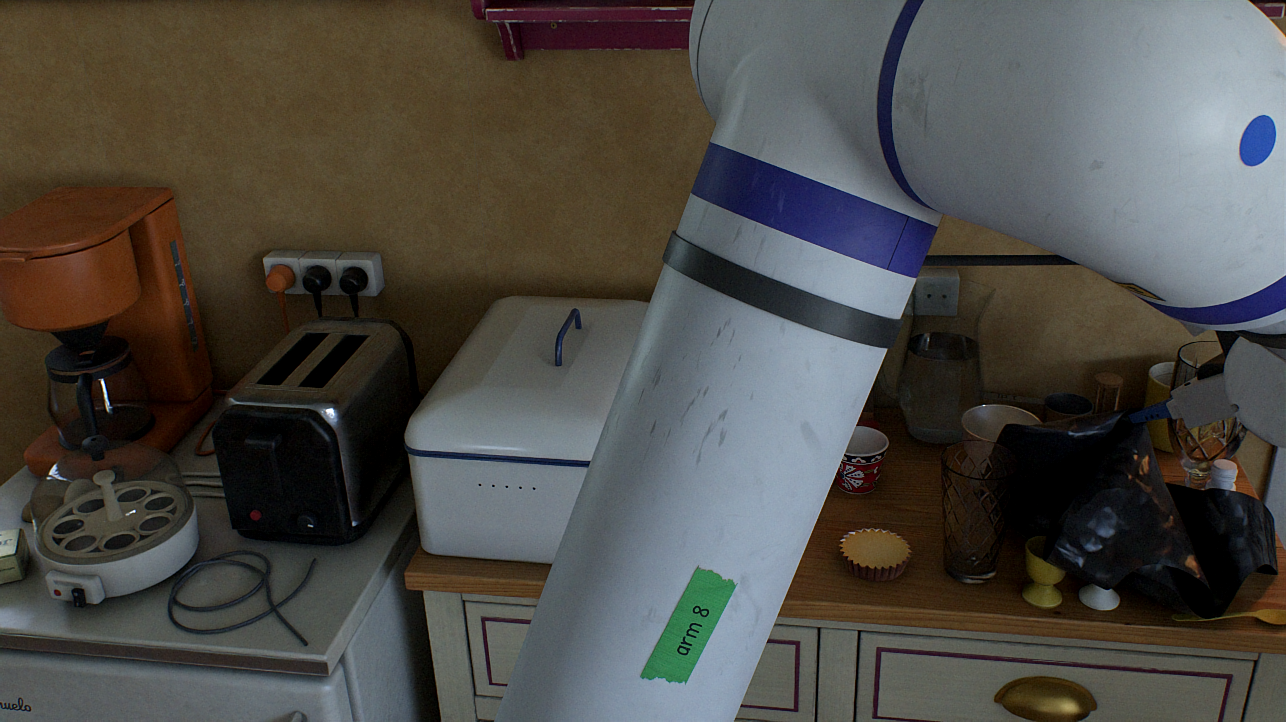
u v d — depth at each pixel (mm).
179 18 1555
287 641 1238
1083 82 420
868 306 546
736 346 542
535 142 1550
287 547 1390
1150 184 425
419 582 1324
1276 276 482
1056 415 1500
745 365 542
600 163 1548
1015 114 437
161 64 1587
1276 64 426
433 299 1676
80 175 1680
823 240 530
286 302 1717
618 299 1531
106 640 1255
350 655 1282
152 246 1550
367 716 1333
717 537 556
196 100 1602
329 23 1525
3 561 1332
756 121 540
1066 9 429
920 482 1448
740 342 541
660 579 561
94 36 1585
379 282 1660
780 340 539
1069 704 1242
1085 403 1529
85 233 1433
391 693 1403
